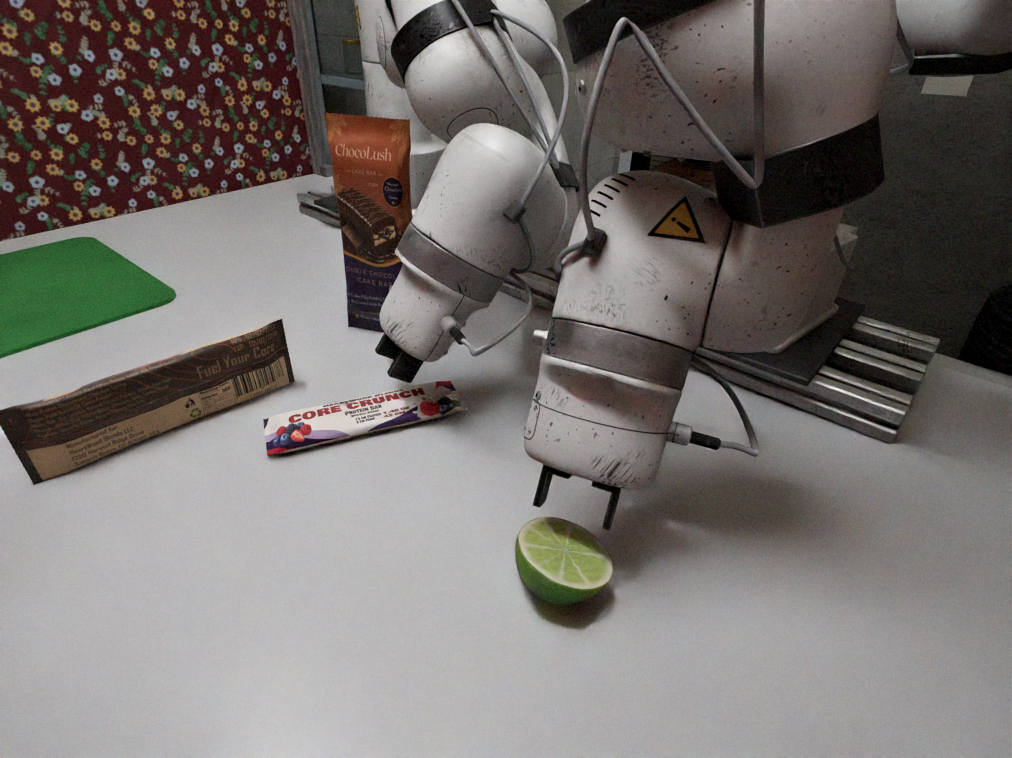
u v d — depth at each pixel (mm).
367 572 337
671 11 218
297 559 343
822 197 229
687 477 408
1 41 684
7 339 539
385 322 411
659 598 326
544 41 373
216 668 288
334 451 424
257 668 288
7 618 308
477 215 366
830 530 370
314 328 576
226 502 380
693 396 491
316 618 311
